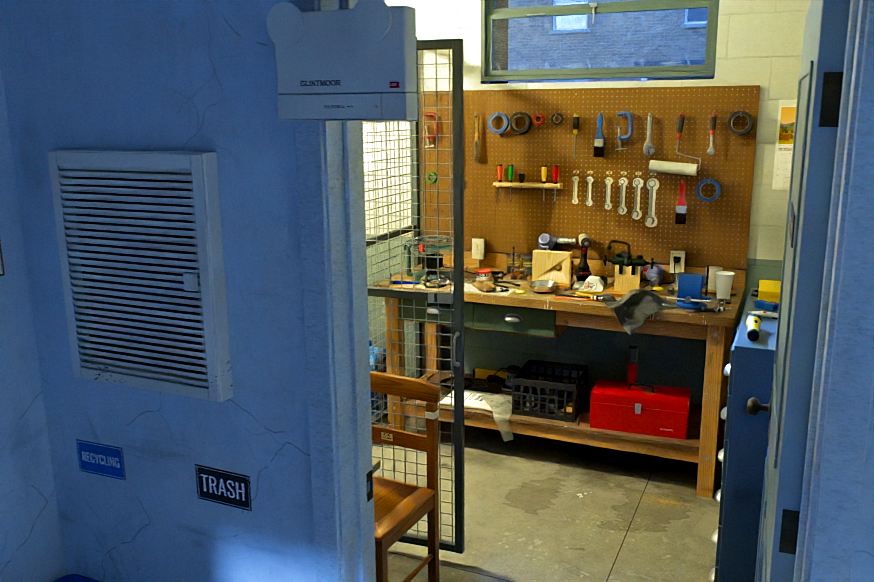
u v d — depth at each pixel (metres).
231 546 1.926
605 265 3.963
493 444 4.401
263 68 1.611
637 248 4.251
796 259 1.501
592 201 4.298
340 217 1.655
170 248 1.752
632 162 4.169
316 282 1.650
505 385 4.505
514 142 4.408
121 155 1.749
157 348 1.828
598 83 4.181
